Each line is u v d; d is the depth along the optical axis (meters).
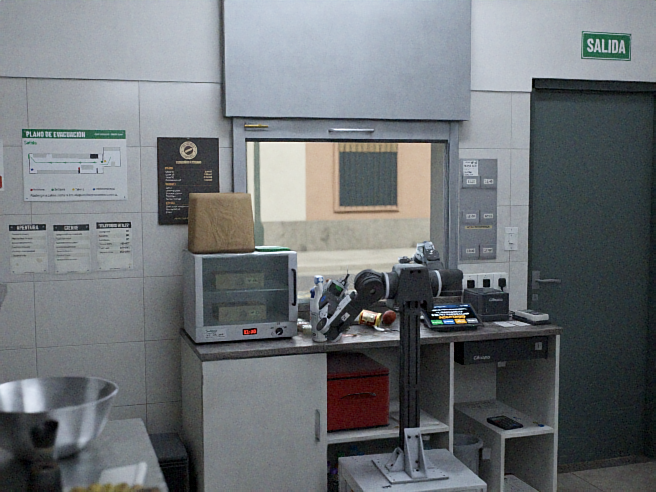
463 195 4.115
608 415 4.600
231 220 3.380
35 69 3.459
